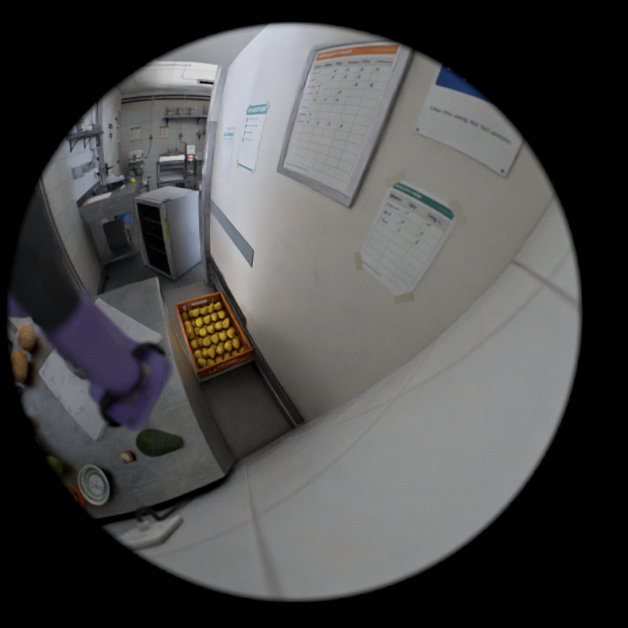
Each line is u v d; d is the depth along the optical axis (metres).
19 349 0.200
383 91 0.187
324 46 0.176
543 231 0.081
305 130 0.374
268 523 0.077
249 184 0.699
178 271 1.751
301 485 0.123
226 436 1.030
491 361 0.075
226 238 1.113
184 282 1.790
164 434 0.303
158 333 0.456
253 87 0.441
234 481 0.293
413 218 0.279
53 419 0.187
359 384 0.530
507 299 0.108
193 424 0.354
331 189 0.390
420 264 0.299
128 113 1.478
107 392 0.087
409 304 0.343
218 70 0.498
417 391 0.155
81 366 0.056
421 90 0.140
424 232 0.272
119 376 0.081
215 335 1.221
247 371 1.380
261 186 0.633
